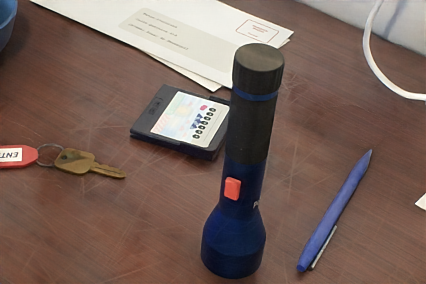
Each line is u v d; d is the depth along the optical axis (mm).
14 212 545
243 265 509
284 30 740
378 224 565
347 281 524
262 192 580
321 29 752
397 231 562
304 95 672
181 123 618
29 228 535
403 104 674
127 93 654
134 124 612
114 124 623
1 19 679
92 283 505
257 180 475
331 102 668
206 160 599
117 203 559
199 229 547
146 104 645
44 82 656
